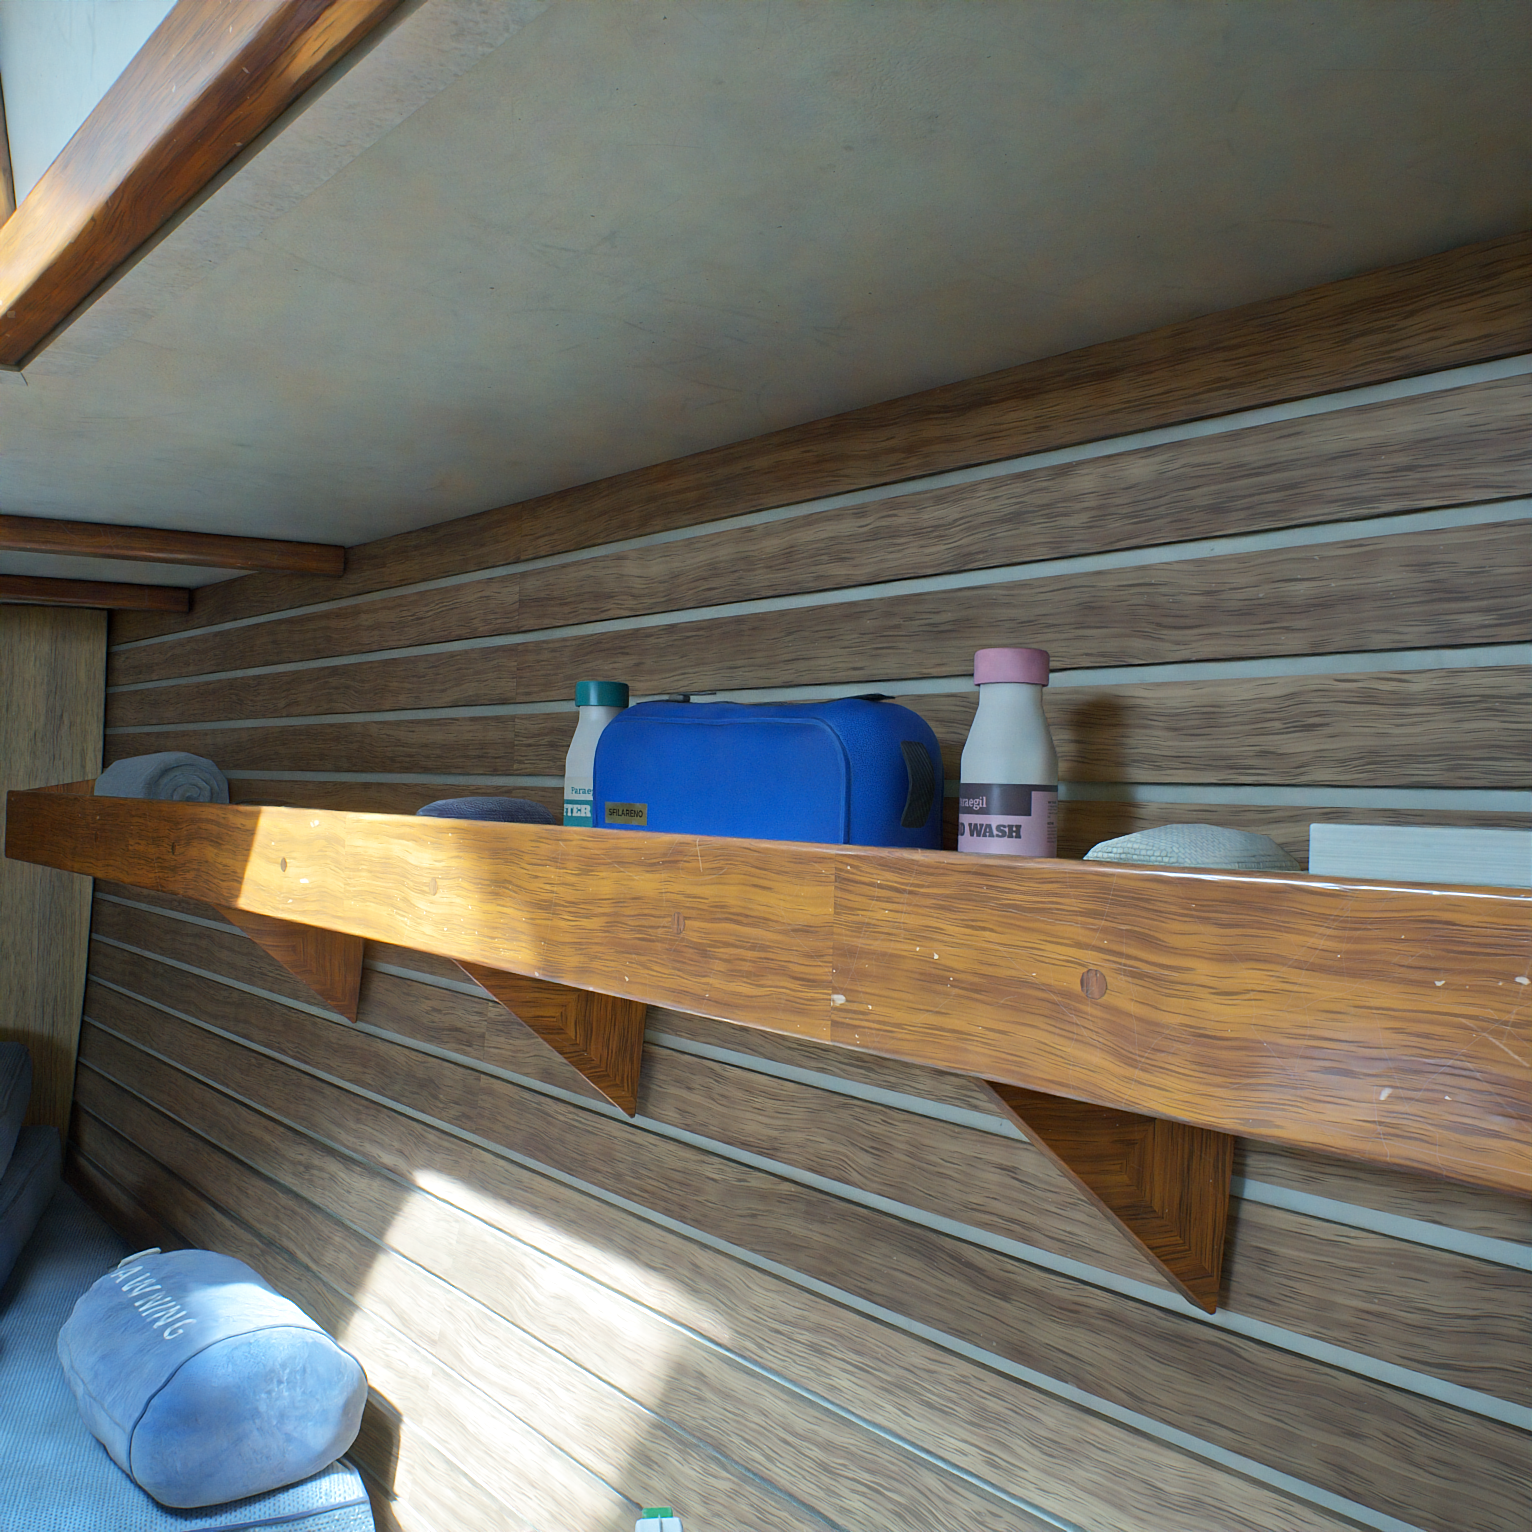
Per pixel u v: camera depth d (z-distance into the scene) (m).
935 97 0.428
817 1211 0.752
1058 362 0.674
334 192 0.509
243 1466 0.930
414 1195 1.091
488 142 0.467
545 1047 0.977
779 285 0.593
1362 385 0.560
